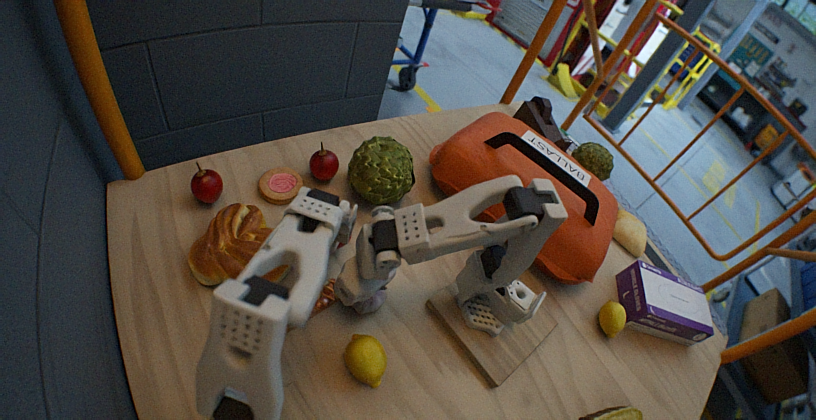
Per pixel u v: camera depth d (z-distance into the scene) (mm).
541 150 605
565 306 547
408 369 414
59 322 208
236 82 633
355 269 363
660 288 544
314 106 813
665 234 1682
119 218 414
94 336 266
